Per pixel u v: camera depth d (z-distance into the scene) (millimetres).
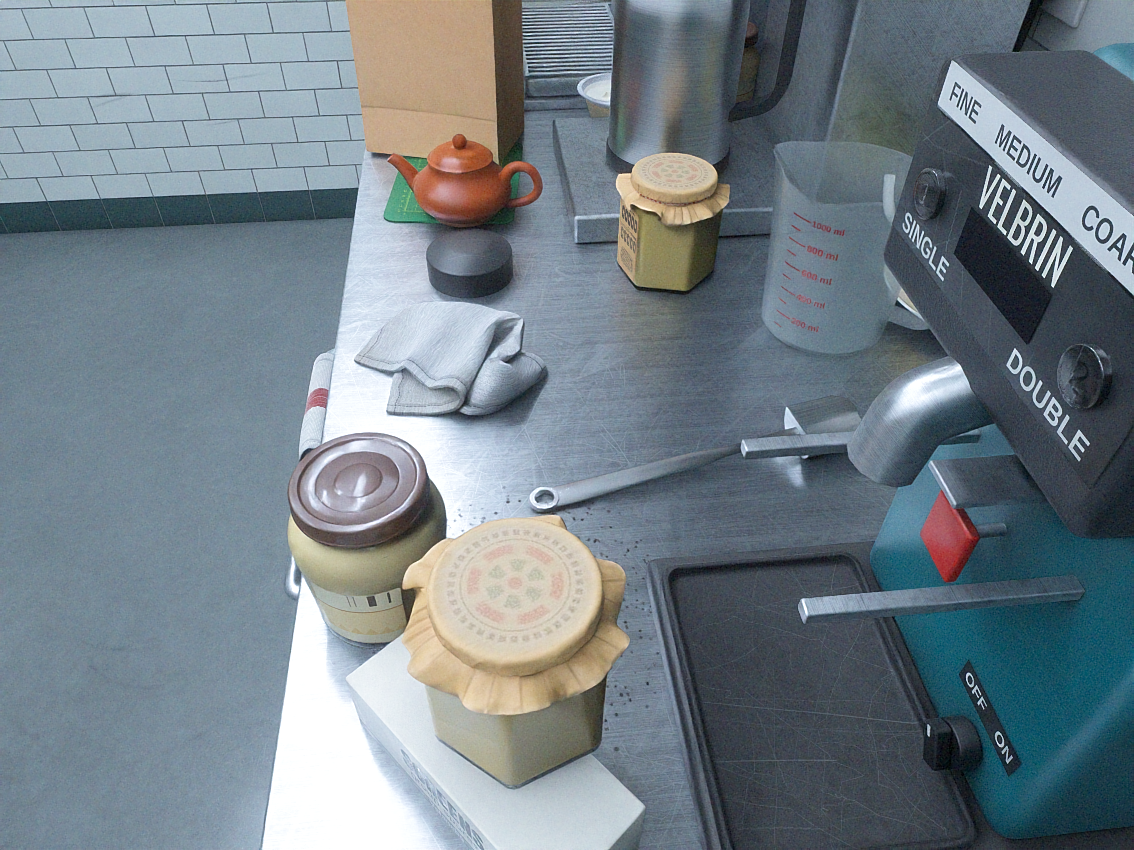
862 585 487
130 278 2325
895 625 477
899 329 714
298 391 1992
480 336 637
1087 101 255
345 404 639
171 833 1266
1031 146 242
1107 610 301
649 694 469
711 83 762
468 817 372
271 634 1515
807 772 411
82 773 1330
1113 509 226
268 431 1893
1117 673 299
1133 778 344
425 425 623
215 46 2190
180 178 2428
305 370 2048
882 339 704
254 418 1923
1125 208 211
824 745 421
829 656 458
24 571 1610
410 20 827
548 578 345
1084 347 222
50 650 1488
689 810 423
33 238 2469
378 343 684
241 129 2348
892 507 464
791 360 682
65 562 1626
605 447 608
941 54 713
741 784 407
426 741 396
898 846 381
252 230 2513
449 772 386
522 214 846
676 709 445
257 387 2001
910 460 298
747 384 660
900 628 463
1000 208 258
